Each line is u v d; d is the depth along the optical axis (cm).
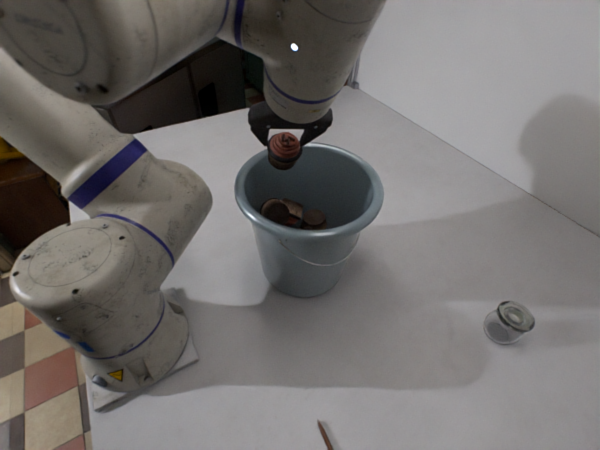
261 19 27.4
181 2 20.0
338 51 27.8
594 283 77.0
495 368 62.5
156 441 53.2
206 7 22.9
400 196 98.4
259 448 52.8
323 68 29.7
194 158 110.7
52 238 45.4
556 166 91.2
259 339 65.8
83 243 44.9
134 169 51.9
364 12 24.2
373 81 143.7
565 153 88.2
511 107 96.4
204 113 270.5
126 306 45.6
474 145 111.2
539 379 61.2
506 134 100.4
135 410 56.3
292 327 67.7
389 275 77.6
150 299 51.0
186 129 124.3
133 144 53.4
